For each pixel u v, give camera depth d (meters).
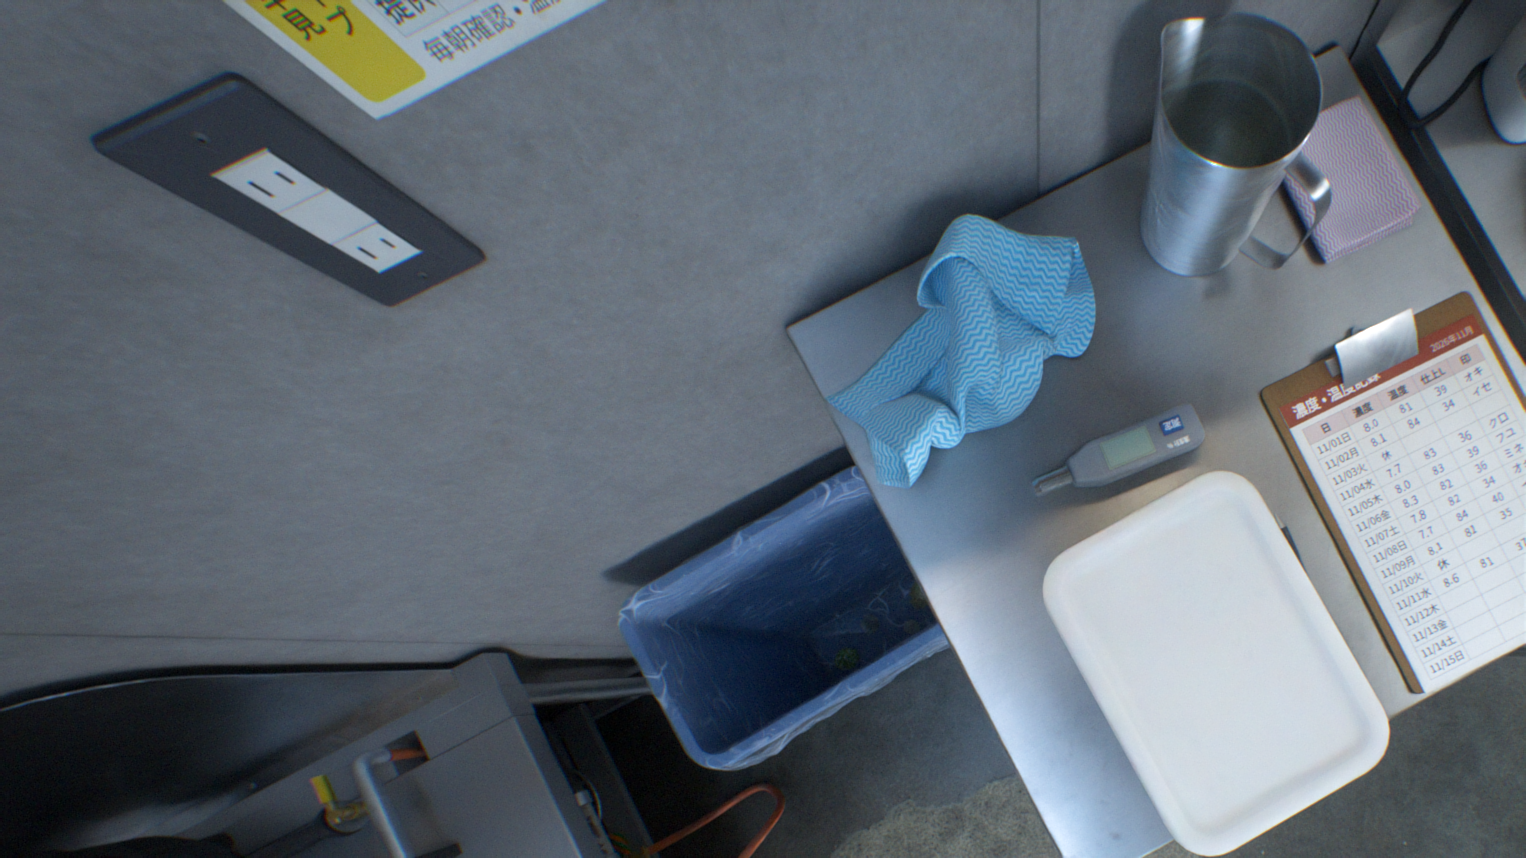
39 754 0.584
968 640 0.551
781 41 0.354
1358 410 0.562
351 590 0.612
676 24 0.323
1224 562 0.429
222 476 0.431
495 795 0.848
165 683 0.580
